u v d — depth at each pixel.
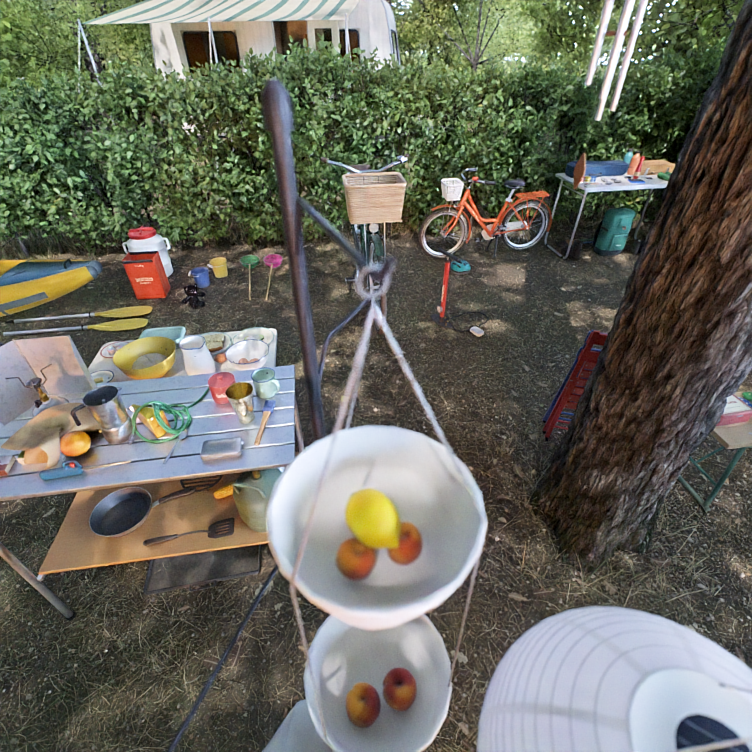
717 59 4.424
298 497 0.543
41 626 1.645
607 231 4.246
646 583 1.747
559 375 2.848
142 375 1.672
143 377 1.683
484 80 4.253
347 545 0.494
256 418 1.424
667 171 4.189
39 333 3.332
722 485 2.137
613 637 0.510
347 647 0.935
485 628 1.619
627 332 1.359
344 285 3.948
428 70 3.949
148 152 3.903
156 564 1.829
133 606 1.700
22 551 1.889
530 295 3.756
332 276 4.102
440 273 4.134
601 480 1.618
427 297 3.739
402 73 4.086
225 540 1.580
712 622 1.630
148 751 1.346
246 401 1.336
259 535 1.595
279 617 1.661
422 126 4.119
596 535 1.723
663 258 1.206
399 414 2.565
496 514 2.014
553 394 2.699
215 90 3.683
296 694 1.463
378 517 0.475
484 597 1.713
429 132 4.439
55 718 1.418
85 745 1.360
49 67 6.999
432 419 0.382
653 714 0.428
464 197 4.055
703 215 1.087
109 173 3.970
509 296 3.745
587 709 0.448
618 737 0.420
